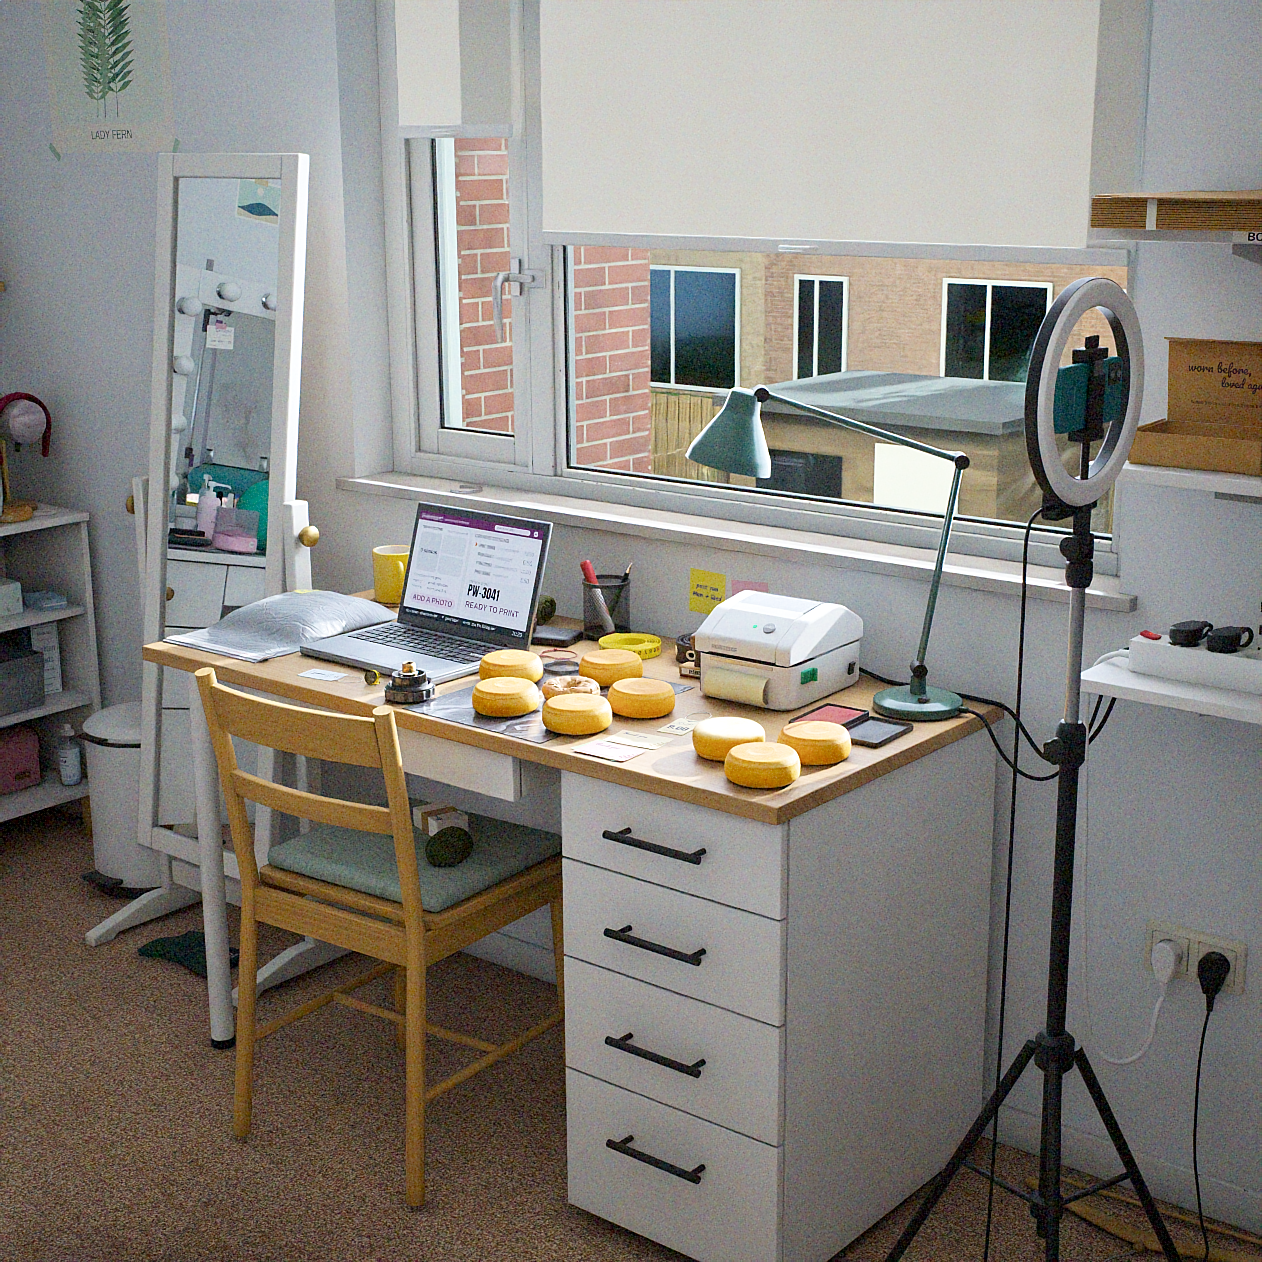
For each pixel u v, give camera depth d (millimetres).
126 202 4048
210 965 3387
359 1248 2811
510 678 2883
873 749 2668
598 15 3197
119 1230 2864
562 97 3278
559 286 3480
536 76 3405
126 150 4010
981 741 2852
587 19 3214
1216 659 2497
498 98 3370
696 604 3279
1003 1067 3068
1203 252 2599
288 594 3392
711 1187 2674
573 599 3460
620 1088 2752
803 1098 2611
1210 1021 2820
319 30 3584
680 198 3163
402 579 3452
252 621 3298
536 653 3175
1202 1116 2859
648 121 3173
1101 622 2804
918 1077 2860
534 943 3703
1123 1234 2808
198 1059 3390
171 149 3920
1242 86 2523
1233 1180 2848
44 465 4429
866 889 2657
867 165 2928
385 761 2716
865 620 3066
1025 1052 2427
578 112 3263
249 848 3000
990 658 2934
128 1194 2960
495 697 2809
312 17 3589
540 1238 2832
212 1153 3077
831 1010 2633
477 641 3191
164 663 3212
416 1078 2859
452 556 3265
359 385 3736
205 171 3601
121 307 4129
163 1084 3302
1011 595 2890
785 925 2513
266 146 3739
